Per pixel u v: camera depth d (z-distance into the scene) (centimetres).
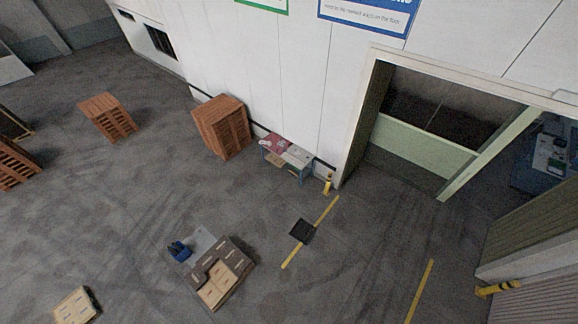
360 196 618.7
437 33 271.5
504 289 409.1
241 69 581.6
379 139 609.7
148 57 1148.3
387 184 641.9
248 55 528.6
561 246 328.3
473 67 269.1
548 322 324.7
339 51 370.2
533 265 378.6
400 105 876.1
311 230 559.0
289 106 546.2
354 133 461.4
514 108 801.6
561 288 336.2
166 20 678.4
